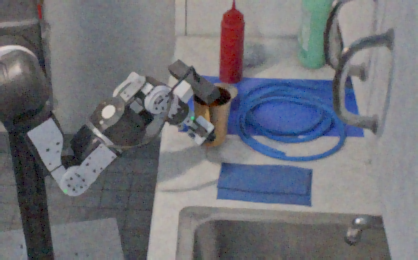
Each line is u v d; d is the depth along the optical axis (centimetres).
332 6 79.9
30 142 140.9
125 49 278.4
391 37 70.2
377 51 77.5
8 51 140.2
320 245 147.5
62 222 278.6
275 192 151.6
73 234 206.5
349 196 150.2
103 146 146.0
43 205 171.8
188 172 158.7
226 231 148.8
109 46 278.6
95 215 280.6
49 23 276.4
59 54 283.4
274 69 187.6
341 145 162.0
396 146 67.9
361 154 160.2
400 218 65.7
